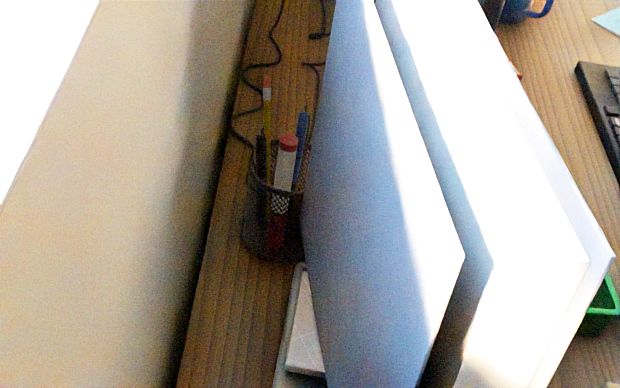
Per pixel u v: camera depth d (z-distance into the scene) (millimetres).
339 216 633
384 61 515
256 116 1030
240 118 1023
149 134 473
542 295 430
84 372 381
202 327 781
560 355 450
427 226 432
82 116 309
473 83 523
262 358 764
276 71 1108
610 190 1011
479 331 444
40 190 267
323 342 687
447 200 485
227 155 969
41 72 263
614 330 847
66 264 315
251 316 798
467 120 493
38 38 276
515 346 457
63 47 274
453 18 579
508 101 513
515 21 1273
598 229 413
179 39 550
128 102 396
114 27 345
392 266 494
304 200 777
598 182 1019
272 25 1191
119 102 374
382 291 514
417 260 448
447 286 403
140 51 411
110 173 375
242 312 800
